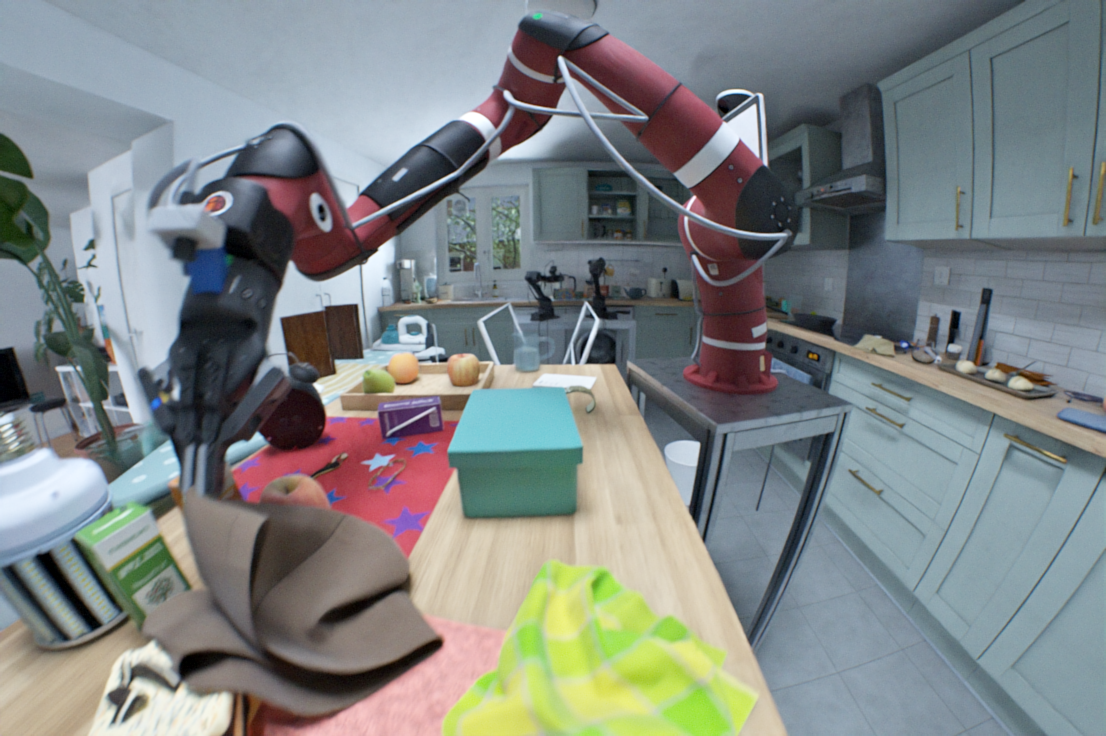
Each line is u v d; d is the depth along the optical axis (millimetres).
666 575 283
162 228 131
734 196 414
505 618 244
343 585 229
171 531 269
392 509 374
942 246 1048
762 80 1431
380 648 189
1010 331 815
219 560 139
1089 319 531
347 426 589
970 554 624
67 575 124
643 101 373
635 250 3495
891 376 1037
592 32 346
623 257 3518
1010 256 784
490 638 221
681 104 368
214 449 175
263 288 219
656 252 3492
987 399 614
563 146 2827
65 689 96
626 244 3482
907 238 1086
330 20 920
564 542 333
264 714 133
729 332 652
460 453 341
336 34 1014
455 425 606
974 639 533
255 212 198
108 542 136
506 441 361
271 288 230
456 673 190
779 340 1809
